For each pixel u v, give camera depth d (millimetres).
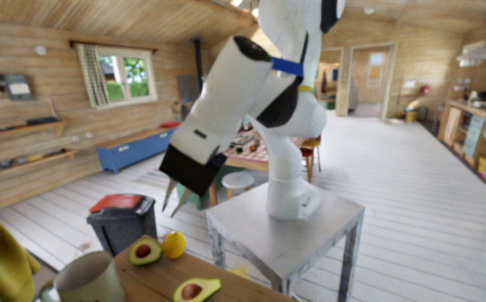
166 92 4534
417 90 5770
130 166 3639
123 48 3618
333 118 6616
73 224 2183
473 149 2953
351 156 3587
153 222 1749
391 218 2036
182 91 4898
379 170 3031
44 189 2876
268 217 739
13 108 2535
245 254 636
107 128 3528
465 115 3454
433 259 1576
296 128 602
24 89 2524
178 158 401
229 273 540
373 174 2924
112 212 1516
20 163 2548
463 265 1514
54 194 2814
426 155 3464
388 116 6266
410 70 5710
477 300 1275
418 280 1425
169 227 2074
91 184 3048
